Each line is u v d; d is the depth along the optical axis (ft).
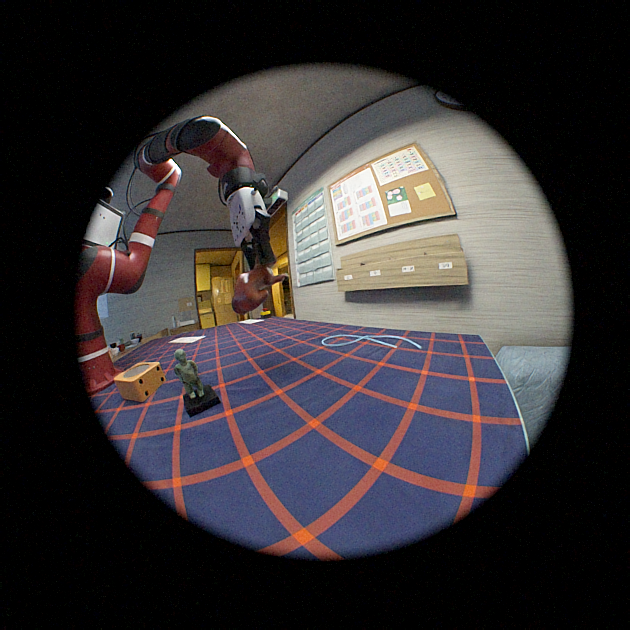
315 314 3.270
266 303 5.974
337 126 1.470
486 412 0.184
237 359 1.004
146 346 1.151
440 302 1.386
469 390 0.328
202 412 0.376
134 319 2.743
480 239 0.810
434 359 0.668
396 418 0.362
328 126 1.516
